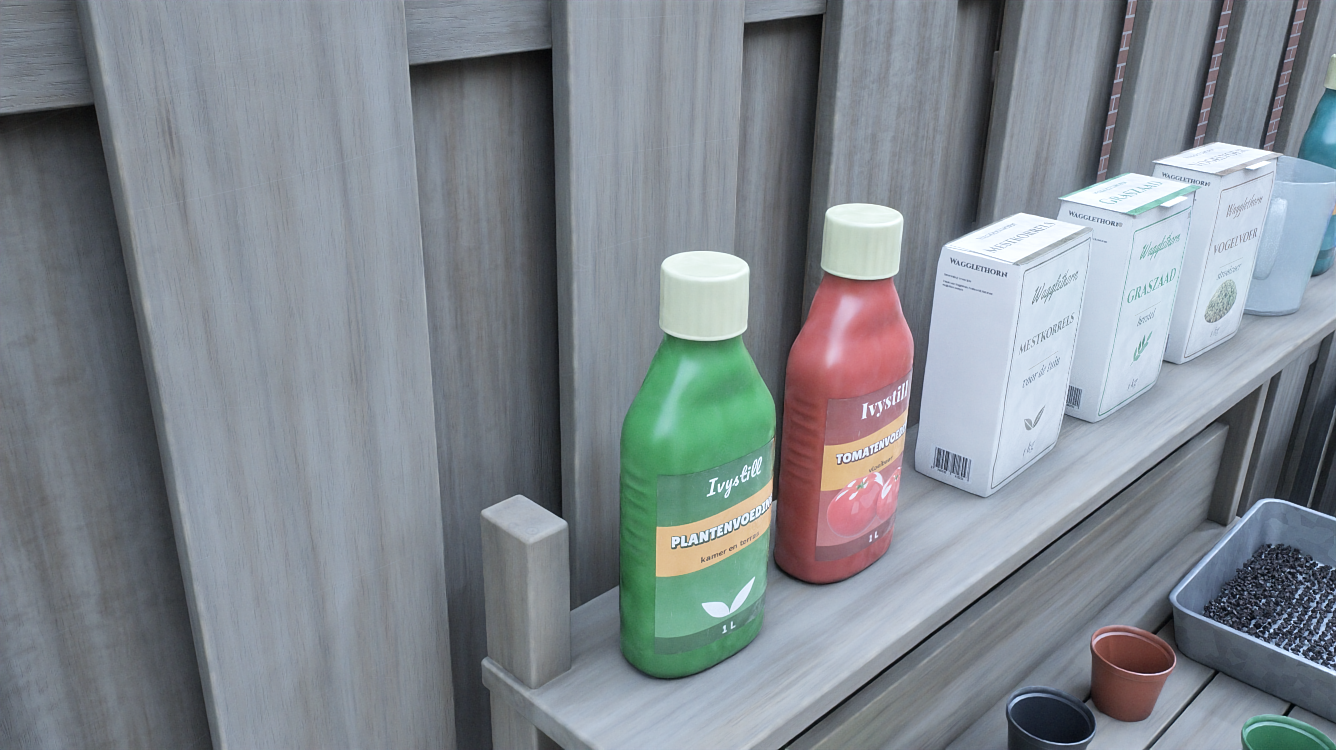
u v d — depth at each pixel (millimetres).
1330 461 2247
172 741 608
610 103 646
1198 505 1584
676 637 655
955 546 807
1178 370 1091
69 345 508
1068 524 860
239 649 581
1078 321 900
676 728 635
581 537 741
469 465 697
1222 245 1073
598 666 682
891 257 691
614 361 712
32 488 516
